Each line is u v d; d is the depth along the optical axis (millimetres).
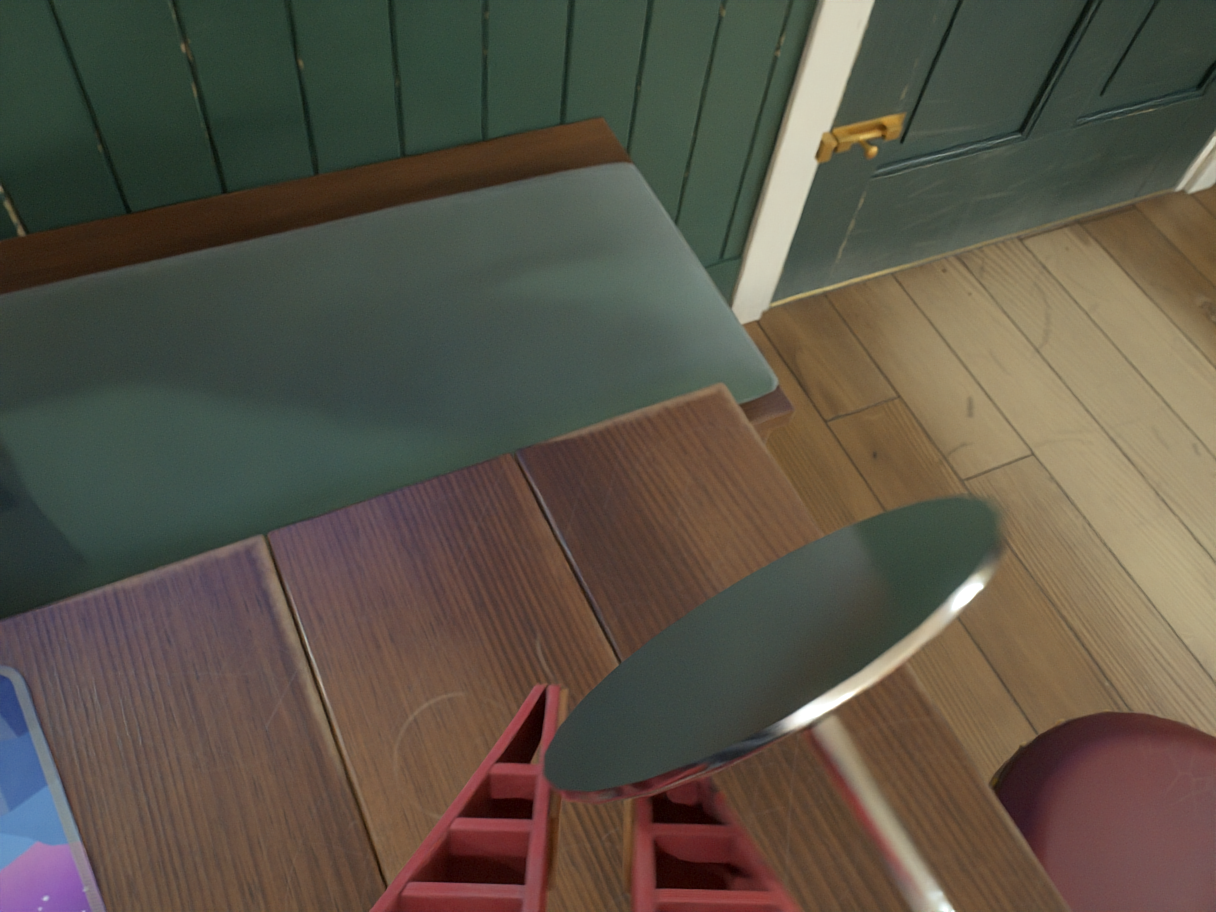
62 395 820
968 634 1376
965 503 140
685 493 575
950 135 1532
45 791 447
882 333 1669
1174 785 812
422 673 499
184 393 834
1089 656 1379
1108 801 798
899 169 1528
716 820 142
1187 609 1439
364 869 446
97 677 479
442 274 934
